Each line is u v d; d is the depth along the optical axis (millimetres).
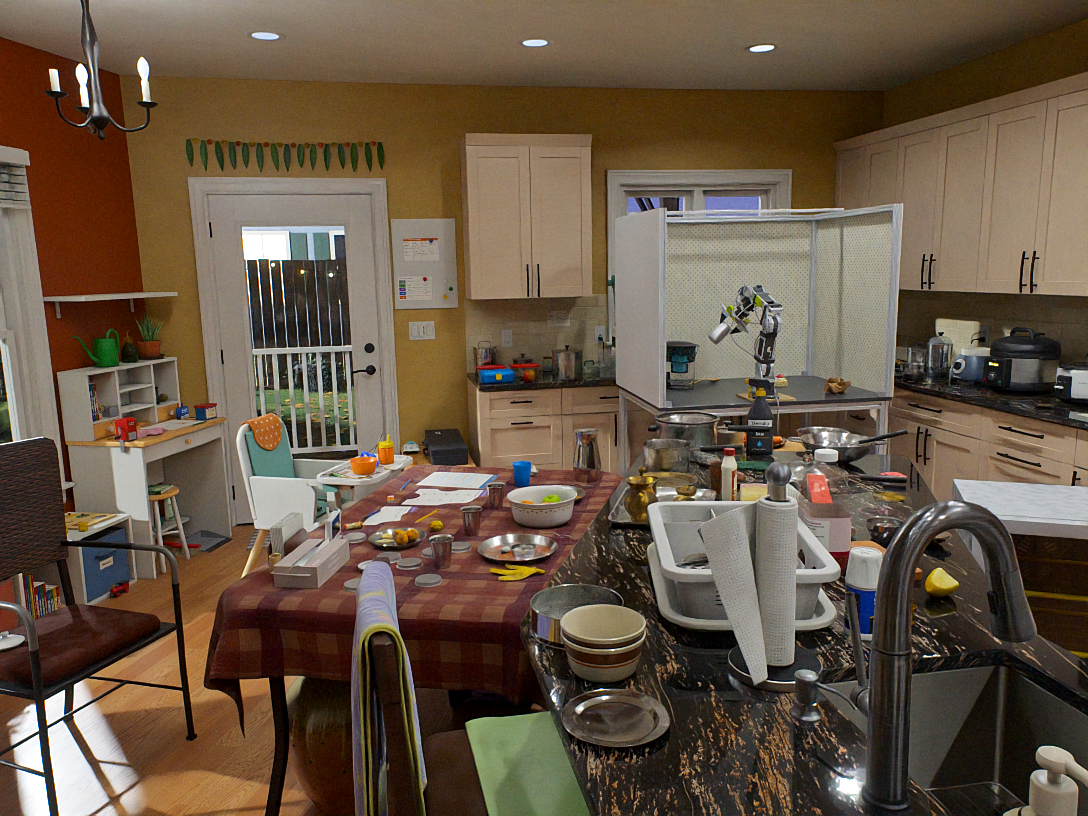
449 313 5471
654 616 1677
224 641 2169
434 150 5293
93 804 2644
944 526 1050
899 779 1082
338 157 5190
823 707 1331
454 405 5574
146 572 4524
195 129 5014
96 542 2968
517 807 1541
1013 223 4280
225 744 2942
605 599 1679
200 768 2808
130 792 2695
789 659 1420
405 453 5331
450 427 5592
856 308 4588
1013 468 3974
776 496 1389
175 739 2984
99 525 4254
